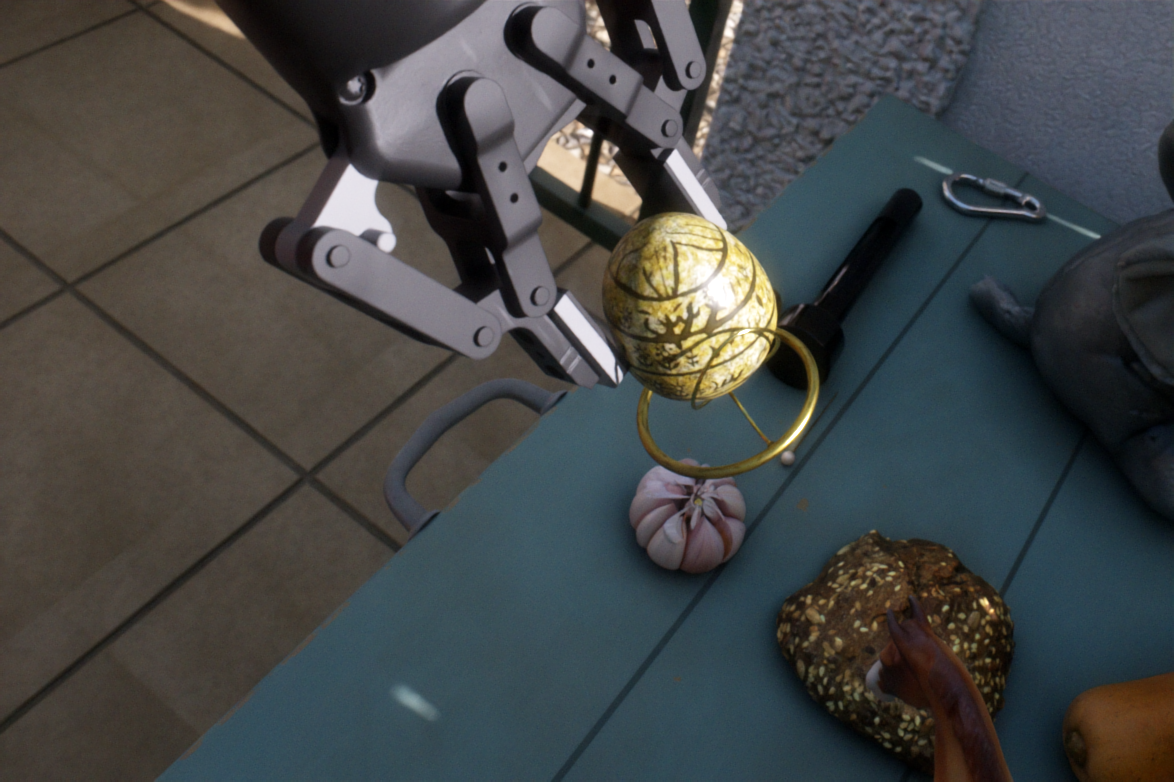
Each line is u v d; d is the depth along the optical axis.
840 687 0.588
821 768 0.578
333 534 1.159
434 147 0.309
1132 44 0.964
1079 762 0.588
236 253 1.377
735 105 1.174
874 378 0.769
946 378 0.784
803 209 0.872
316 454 1.217
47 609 1.046
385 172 0.301
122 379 1.226
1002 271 0.874
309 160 1.511
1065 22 0.984
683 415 0.712
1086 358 0.738
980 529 0.703
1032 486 0.736
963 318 0.829
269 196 1.452
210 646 1.056
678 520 0.626
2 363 1.207
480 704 0.562
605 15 0.377
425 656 0.572
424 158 0.307
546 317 0.343
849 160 0.926
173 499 1.146
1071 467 0.754
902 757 0.581
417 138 0.305
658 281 0.346
